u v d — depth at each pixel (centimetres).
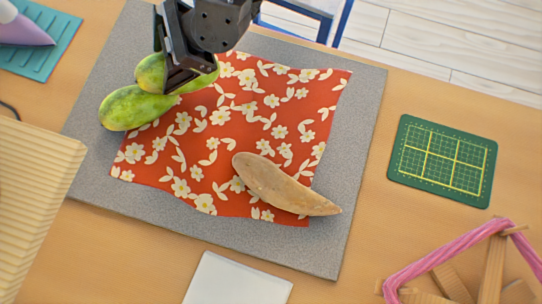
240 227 70.9
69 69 80.7
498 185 76.0
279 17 194.1
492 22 196.8
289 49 82.1
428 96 81.3
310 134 76.5
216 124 76.6
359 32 192.8
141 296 68.1
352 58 83.4
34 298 67.5
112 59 80.2
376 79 80.6
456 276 69.1
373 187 75.1
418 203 74.5
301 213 69.0
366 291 69.5
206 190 72.6
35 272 68.8
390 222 73.2
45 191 36.8
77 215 71.9
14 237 35.4
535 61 190.8
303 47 82.4
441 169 76.3
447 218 73.8
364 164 75.1
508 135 79.2
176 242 71.0
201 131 76.1
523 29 196.1
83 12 84.9
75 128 75.6
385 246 71.9
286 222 71.3
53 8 85.0
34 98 78.6
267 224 71.2
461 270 71.0
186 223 70.8
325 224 71.5
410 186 75.3
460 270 71.0
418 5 198.6
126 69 79.7
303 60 81.5
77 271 69.0
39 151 37.9
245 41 82.4
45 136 38.4
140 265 69.7
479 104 81.1
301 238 70.6
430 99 81.1
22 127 38.6
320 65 81.2
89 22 84.2
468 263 71.4
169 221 70.8
